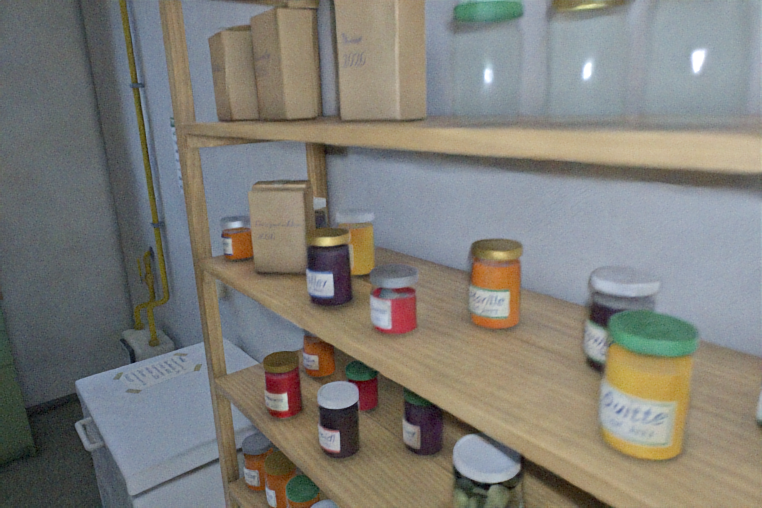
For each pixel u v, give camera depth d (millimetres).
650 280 568
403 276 700
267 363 1016
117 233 3136
